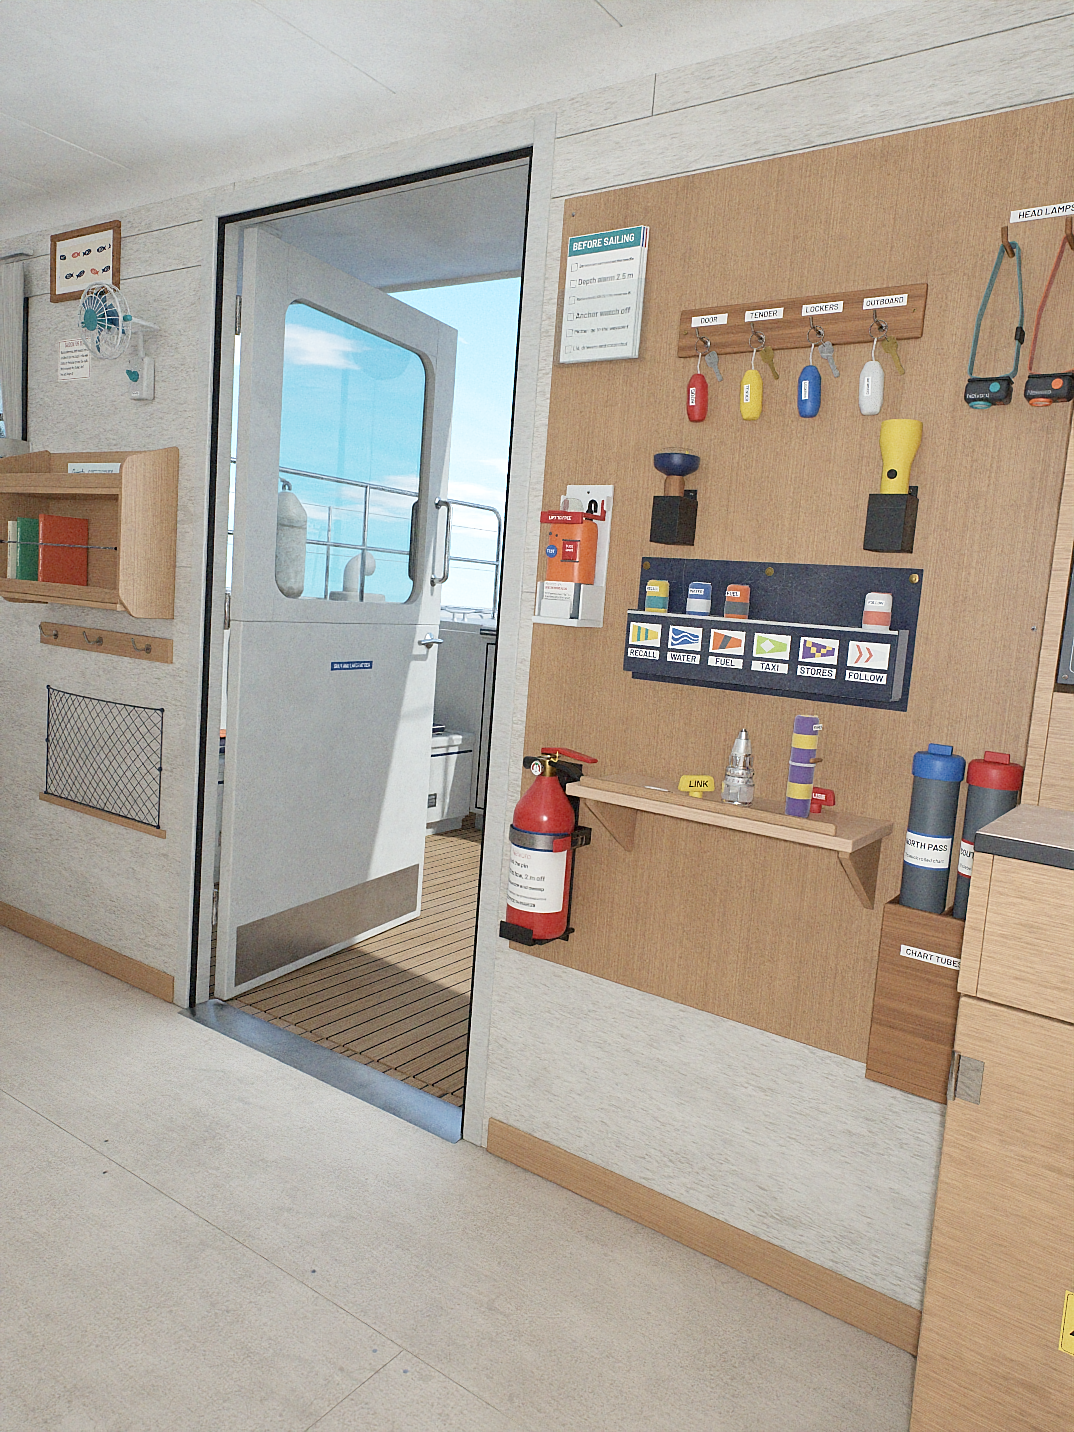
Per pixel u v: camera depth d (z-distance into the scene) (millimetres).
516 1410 1399
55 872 2905
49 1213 1744
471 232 2656
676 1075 1783
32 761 2947
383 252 2872
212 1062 2314
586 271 1774
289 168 2222
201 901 2577
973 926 1012
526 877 1781
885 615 1492
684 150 1689
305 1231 1743
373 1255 1694
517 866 1792
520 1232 1783
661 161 1714
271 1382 1416
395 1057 2392
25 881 3000
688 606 1667
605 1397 1434
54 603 2840
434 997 2758
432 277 3134
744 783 1544
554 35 1724
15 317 2808
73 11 1775
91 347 2677
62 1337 1472
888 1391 1488
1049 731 1164
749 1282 1699
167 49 1875
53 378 2785
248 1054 2365
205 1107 2119
